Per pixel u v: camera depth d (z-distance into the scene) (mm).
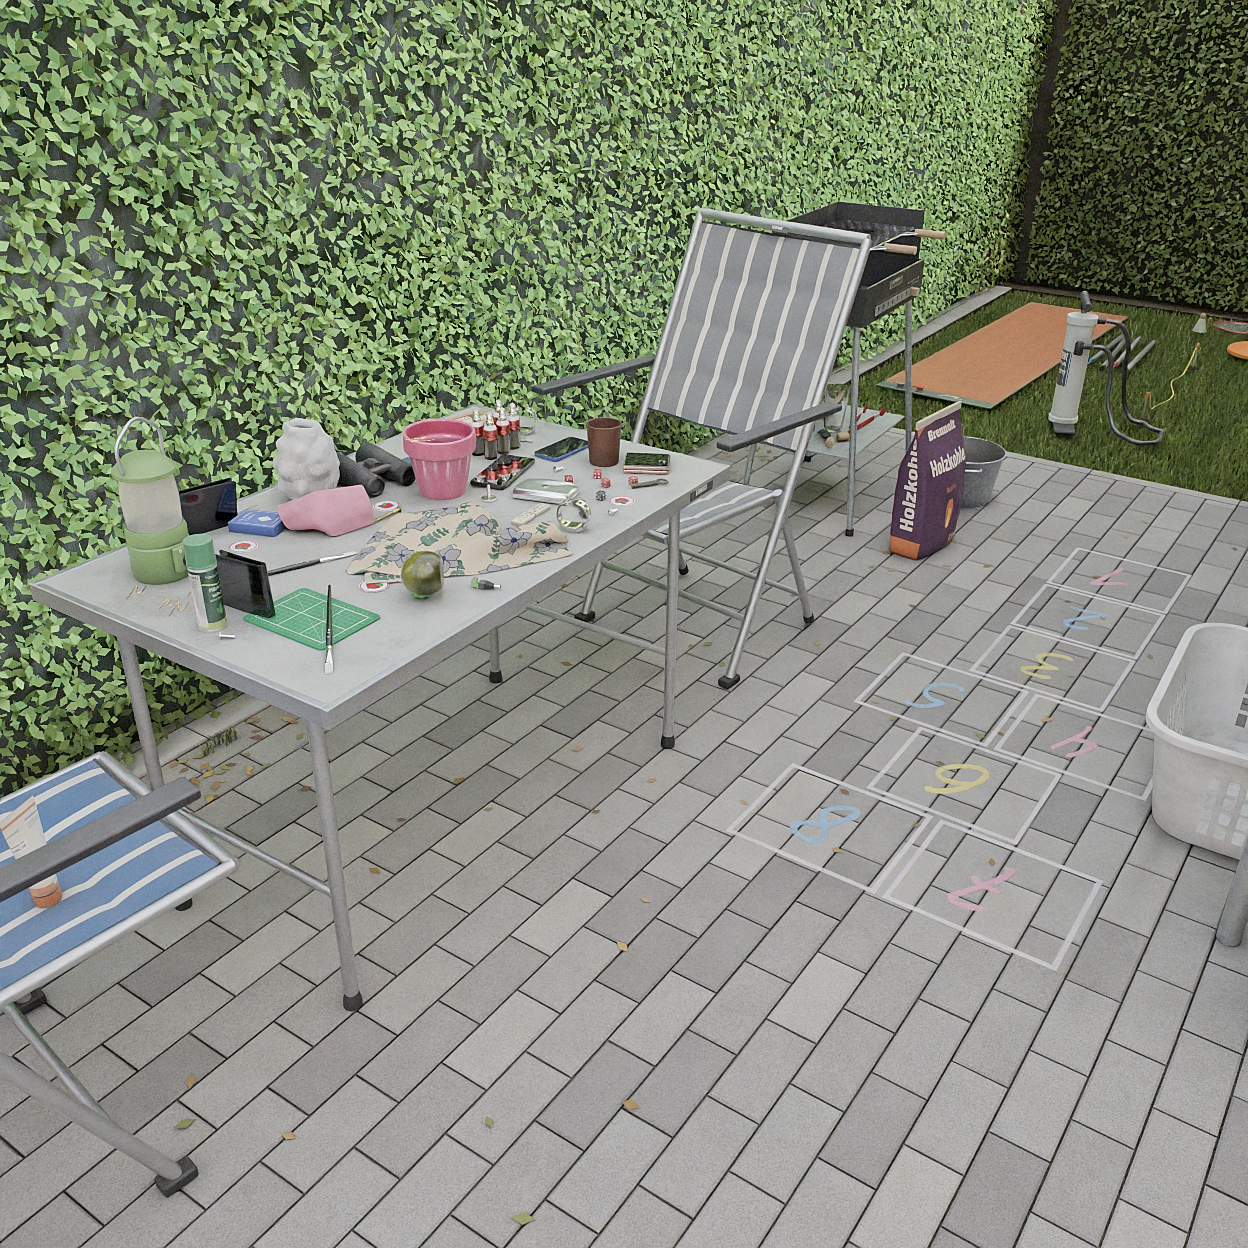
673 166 3992
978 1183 1842
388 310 3002
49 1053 1835
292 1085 1991
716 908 2367
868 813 2646
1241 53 5903
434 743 2858
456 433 2402
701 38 3941
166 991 2171
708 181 4214
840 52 4618
